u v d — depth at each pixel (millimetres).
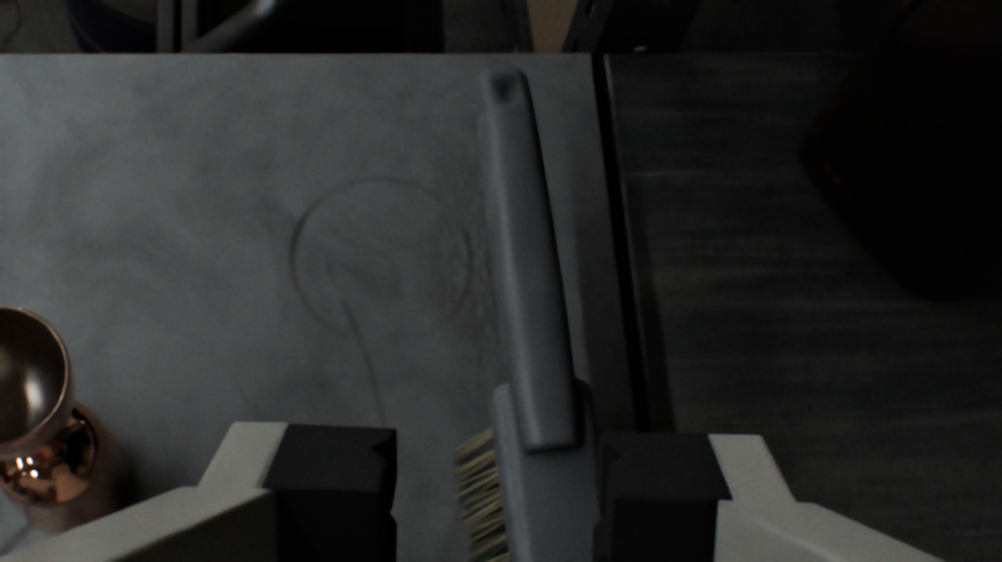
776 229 550
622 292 551
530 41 784
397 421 498
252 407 493
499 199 458
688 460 109
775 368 527
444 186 537
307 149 535
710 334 528
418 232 528
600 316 525
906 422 525
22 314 365
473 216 534
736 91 572
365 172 535
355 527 102
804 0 650
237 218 520
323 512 102
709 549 103
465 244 529
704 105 567
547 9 790
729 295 536
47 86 530
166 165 524
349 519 102
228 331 503
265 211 523
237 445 110
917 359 536
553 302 448
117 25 1406
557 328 446
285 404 495
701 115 565
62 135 523
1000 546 511
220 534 96
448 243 528
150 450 482
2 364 385
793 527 96
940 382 534
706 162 557
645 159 554
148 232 513
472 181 539
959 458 523
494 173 462
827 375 528
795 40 641
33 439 354
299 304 510
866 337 537
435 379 506
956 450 524
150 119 531
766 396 522
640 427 528
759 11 644
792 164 562
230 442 110
